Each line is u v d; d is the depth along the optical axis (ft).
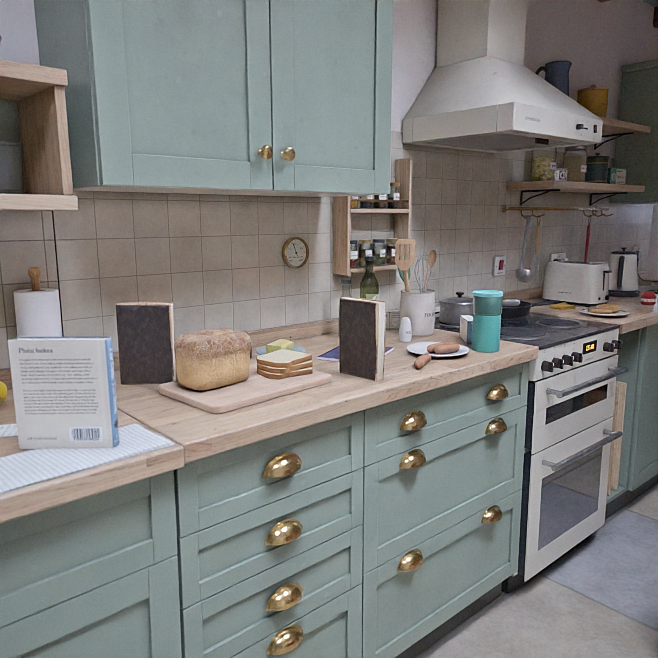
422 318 6.779
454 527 5.881
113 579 3.561
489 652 6.150
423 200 7.773
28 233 4.739
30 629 3.283
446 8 7.364
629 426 8.638
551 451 6.833
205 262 5.797
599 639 6.352
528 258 9.635
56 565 3.352
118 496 3.509
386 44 5.590
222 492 4.027
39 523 3.234
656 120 10.486
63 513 3.311
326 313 6.923
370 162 5.694
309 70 5.085
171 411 4.238
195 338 4.429
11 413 4.214
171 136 4.357
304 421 4.261
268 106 4.833
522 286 9.631
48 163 4.196
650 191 10.684
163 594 3.799
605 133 10.195
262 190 4.980
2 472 3.234
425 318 6.788
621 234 11.724
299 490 4.454
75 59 4.116
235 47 4.601
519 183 8.792
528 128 6.437
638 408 8.580
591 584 7.275
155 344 4.854
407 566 5.355
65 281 4.968
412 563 5.376
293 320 6.613
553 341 6.626
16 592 3.207
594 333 7.165
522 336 6.784
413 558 5.403
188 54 4.361
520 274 9.027
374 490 5.016
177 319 5.681
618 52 10.719
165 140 4.331
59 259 4.914
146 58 4.166
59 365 3.457
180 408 4.302
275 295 6.404
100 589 3.516
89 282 5.096
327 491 4.650
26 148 4.504
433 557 5.757
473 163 8.359
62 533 3.349
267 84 4.800
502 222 9.019
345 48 5.310
